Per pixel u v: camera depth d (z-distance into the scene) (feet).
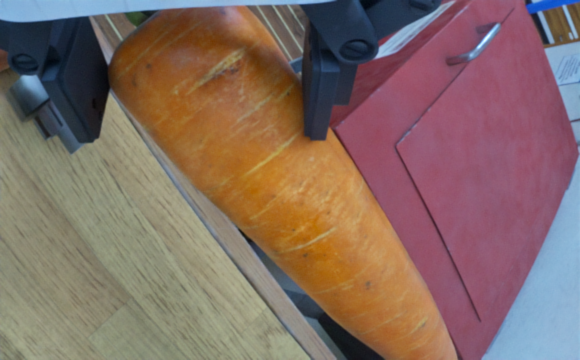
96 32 0.987
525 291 2.213
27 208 0.891
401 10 0.370
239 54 0.483
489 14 1.932
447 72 1.694
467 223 1.706
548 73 2.275
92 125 0.493
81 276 0.951
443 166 1.631
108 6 0.304
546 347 1.821
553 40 8.338
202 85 0.479
